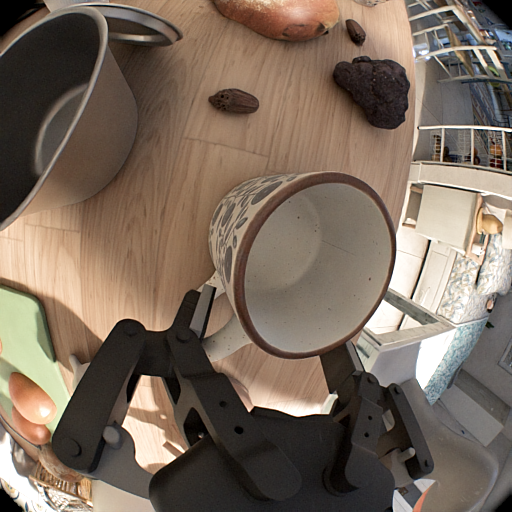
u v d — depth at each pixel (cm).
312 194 14.7
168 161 13.6
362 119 16.6
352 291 13.3
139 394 18.1
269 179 11.0
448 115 125.3
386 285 11.3
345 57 14.1
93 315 14.7
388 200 20.0
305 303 15.3
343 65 12.2
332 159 17.0
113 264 14.3
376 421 6.4
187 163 14.0
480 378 249.9
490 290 98.2
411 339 36.6
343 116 16.0
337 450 5.5
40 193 5.0
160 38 8.2
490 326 256.7
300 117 15.1
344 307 13.1
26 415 9.9
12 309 10.9
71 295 13.7
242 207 9.9
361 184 8.8
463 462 15.4
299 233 17.2
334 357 11.9
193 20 9.7
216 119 13.6
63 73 6.4
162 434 20.8
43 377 13.4
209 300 10.5
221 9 9.1
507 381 181.2
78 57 5.7
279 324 13.1
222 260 10.4
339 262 15.2
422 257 154.2
